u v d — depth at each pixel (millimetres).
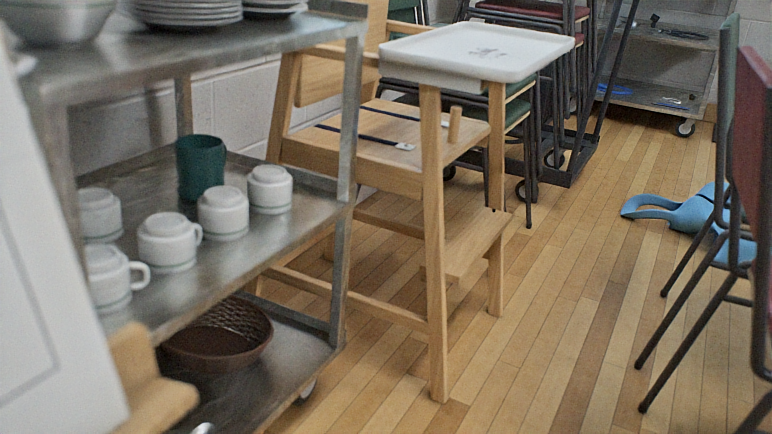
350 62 1093
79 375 469
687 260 1838
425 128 1202
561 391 1490
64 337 459
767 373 925
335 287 1287
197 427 1084
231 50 791
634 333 1731
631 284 1972
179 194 1150
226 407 1150
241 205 1022
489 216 1594
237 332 1352
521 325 1722
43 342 445
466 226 1531
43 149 606
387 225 1808
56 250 454
